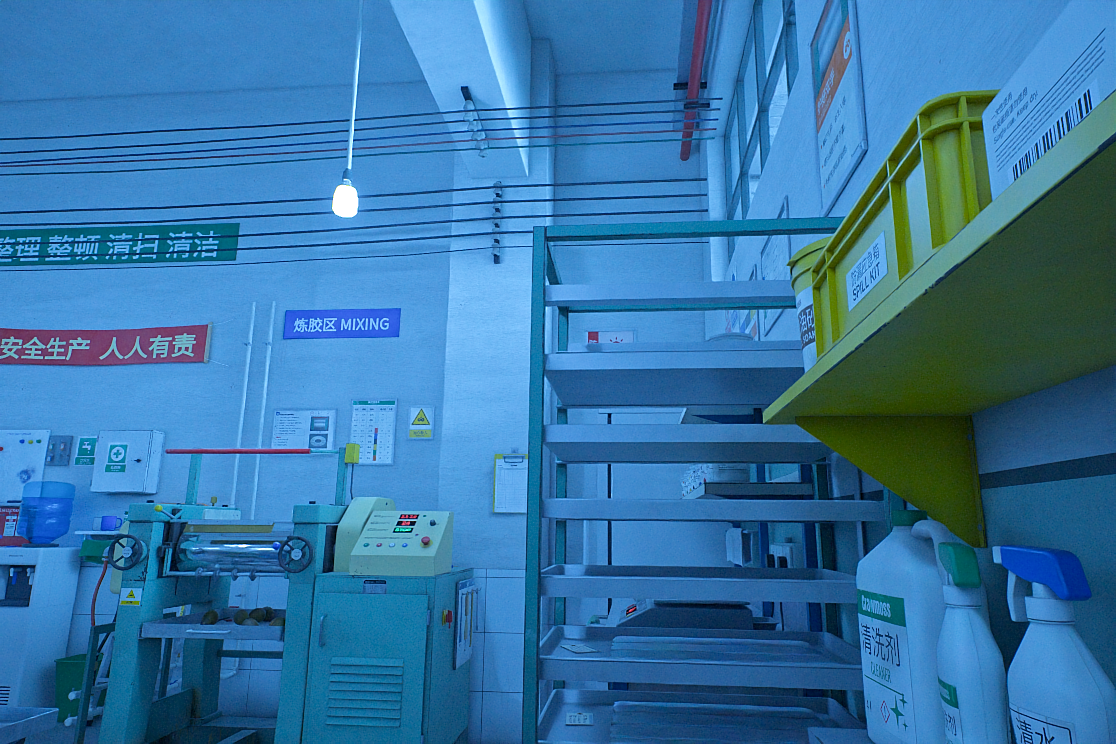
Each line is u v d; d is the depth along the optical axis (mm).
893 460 965
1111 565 683
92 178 5186
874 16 1329
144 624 3211
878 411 942
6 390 4890
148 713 3269
